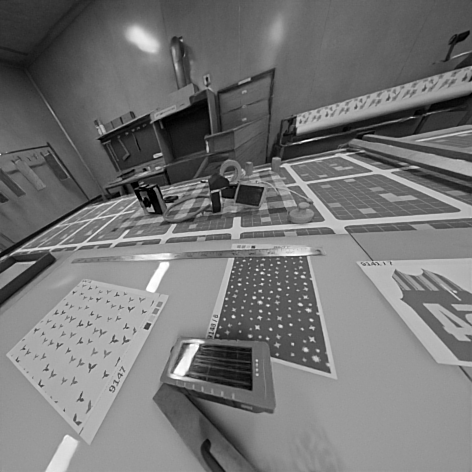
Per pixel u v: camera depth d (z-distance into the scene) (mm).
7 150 2199
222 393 168
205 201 792
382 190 470
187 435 183
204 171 1336
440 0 1247
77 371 296
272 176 820
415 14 1321
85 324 384
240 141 1143
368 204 437
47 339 380
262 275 351
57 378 296
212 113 1964
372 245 330
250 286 338
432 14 1300
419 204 382
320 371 204
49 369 315
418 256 283
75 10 1775
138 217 890
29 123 2417
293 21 1513
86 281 532
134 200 1253
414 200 398
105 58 2045
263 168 979
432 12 1294
